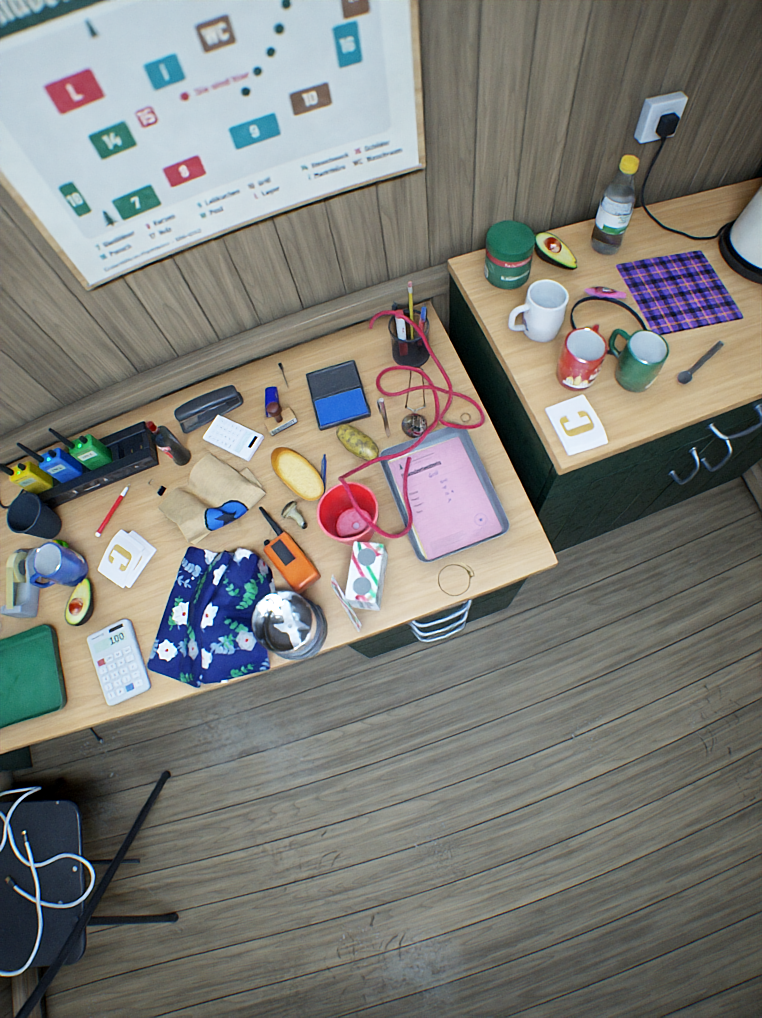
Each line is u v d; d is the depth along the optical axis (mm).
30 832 1153
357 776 1560
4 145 597
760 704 1499
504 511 999
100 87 583
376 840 1488
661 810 1431
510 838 1453
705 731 1494
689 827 1403
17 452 1149
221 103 658
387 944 1375
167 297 983
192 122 668
